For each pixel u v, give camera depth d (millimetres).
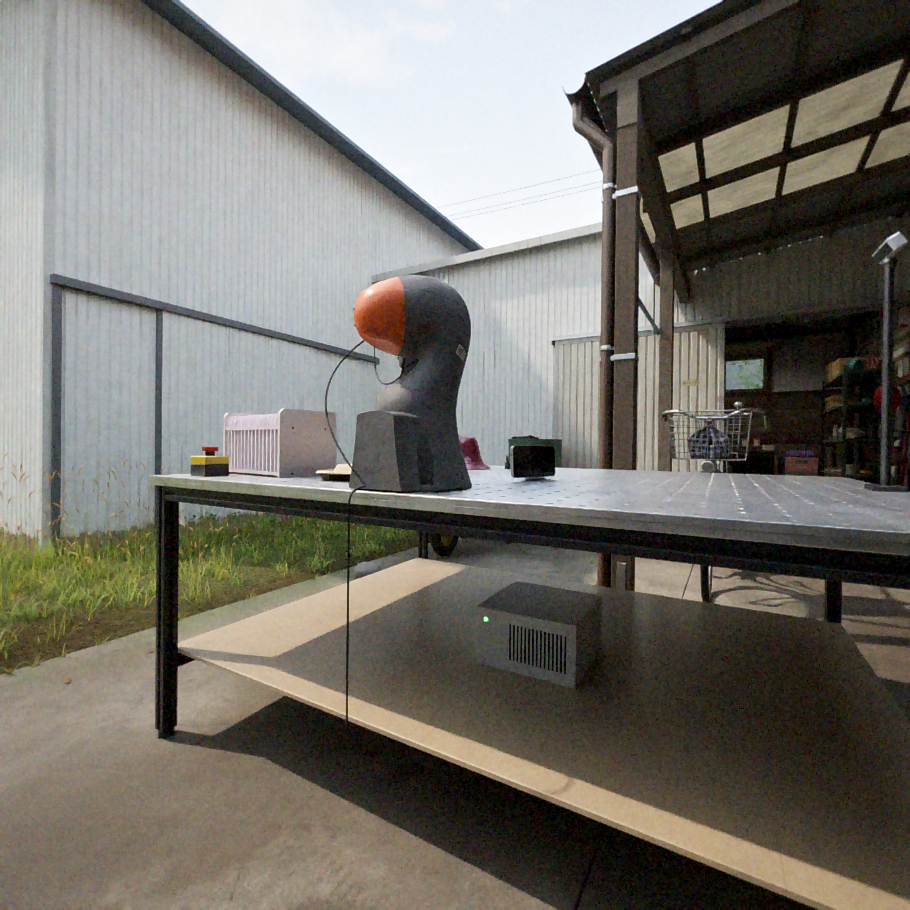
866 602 2426
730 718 965
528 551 3526
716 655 1260
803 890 589
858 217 3808
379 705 998
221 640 1319
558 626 1093
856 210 3556
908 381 4776
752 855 639
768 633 1415
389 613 1547
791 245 4196
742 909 797
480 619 1195
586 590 1822
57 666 1631
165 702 1236
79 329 3636
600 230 4936
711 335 4473
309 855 892
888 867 623
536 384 5439
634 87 2084
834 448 7088
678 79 2255
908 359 4840
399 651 1261
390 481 853
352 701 1012
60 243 3527
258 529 4162
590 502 746
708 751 858
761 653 1275
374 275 6536
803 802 737
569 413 5188
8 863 868
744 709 999
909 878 607
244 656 1221
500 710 984
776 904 807
